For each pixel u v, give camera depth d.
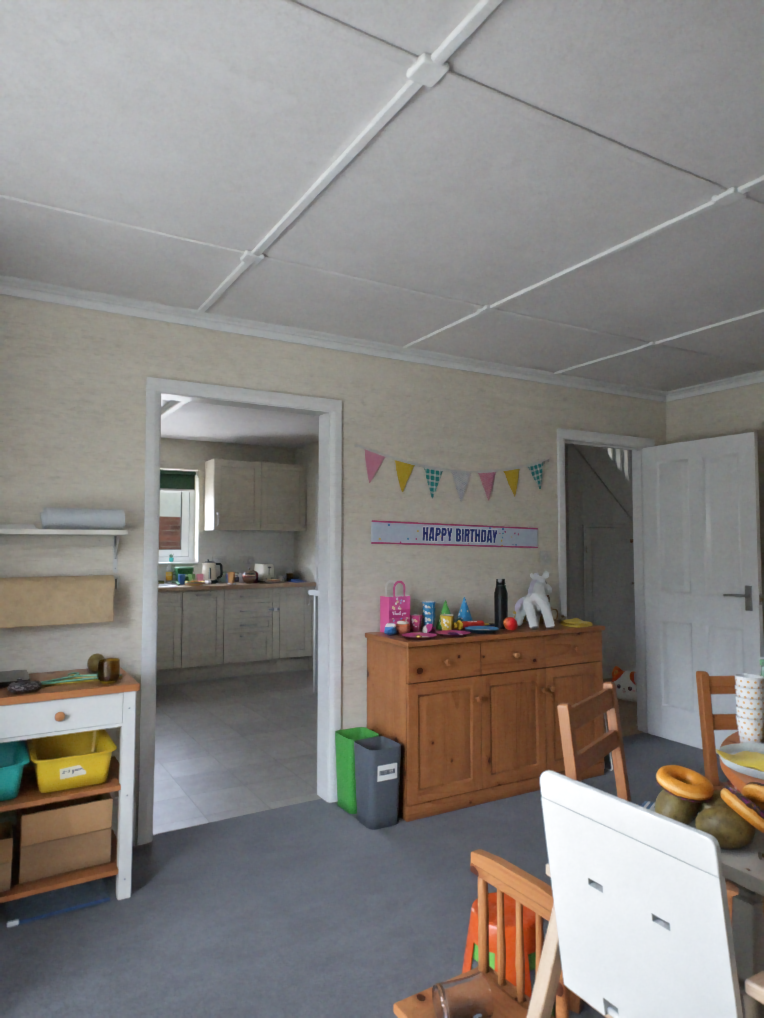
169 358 3.165
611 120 1.767
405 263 2.643
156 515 3.092
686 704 4.474
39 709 2.434
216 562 7.126
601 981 1.116
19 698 2.390
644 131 1.815
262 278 2.793
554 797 1.159
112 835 2.836
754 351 3.869
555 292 2.949
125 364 3.065
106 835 2.595
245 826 3.182
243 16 1.424
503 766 3.525
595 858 1.094
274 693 5.986
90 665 2.805
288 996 2.003
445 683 3.359
